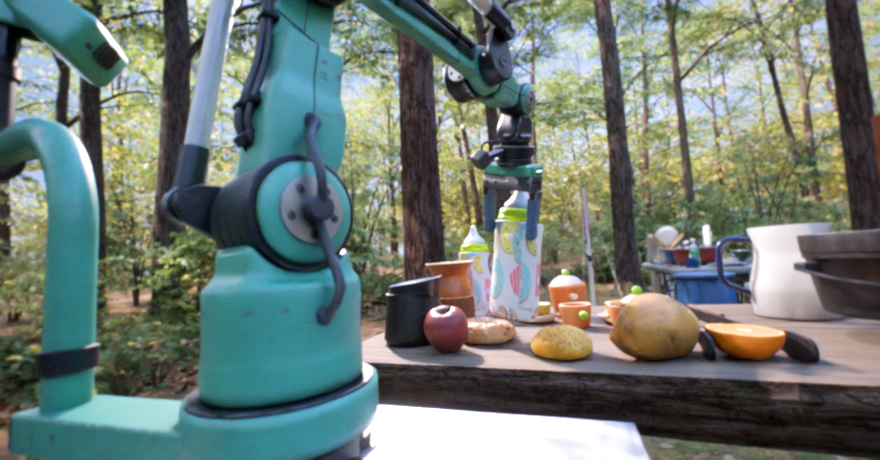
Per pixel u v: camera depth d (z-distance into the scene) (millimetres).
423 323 583
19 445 232
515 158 503
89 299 257
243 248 205
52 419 226
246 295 192
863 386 330
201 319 207
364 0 301
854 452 347
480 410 466
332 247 215
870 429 330
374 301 8494
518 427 372
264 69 242
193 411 190
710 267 2818
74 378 246
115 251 10712
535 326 698
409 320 581
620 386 396
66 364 242
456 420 397
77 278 252
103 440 209
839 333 511
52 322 243
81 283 253
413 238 5012
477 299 818
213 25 267
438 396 476
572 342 452
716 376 375
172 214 237
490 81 409
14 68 365
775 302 623
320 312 202
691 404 375
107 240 10692
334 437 193
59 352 241
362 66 14819
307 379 196
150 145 28524
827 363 393
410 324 580
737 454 1619
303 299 200
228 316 193
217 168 16948
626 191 7775
